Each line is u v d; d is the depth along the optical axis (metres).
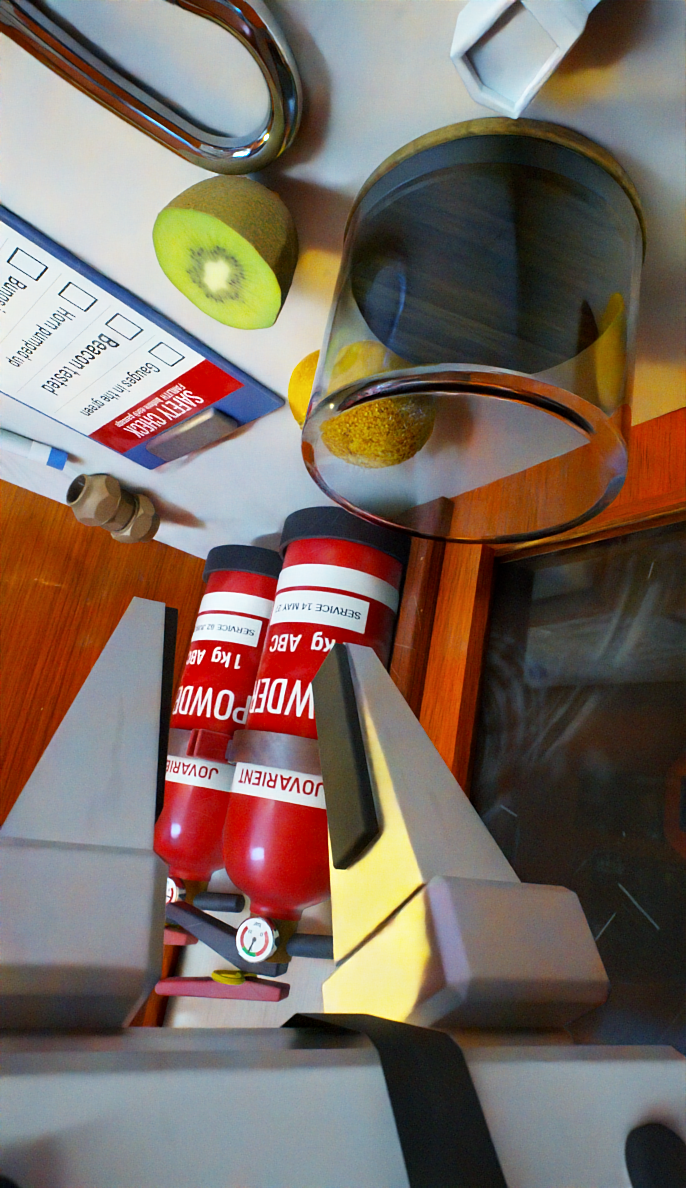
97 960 0.051
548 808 0.445
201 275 0.257
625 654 0.520
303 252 0.280
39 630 0.576
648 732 0.525
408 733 0.091
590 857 0.464
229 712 0.507
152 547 0.644
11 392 0.424
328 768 0.096
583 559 0.430
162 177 0.258
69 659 0.587
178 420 0.418
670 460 0.323
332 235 0.270
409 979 0.068
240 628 0.526
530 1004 0.065
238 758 0.413
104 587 0.613
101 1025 0.055
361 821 0.083
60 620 0.587
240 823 0.401
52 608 0.584
